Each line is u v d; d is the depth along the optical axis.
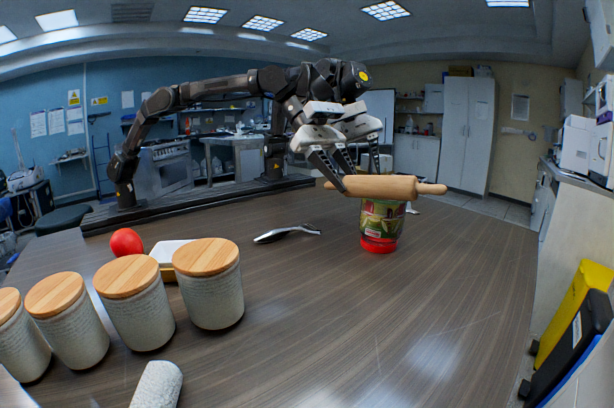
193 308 0.290
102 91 3.061
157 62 3.488
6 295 0.158
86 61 2.684
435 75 3.882
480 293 0.358
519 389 0.607
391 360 0.260
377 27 3.472
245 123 4.905
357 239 0.586
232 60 4.328
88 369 0.206
